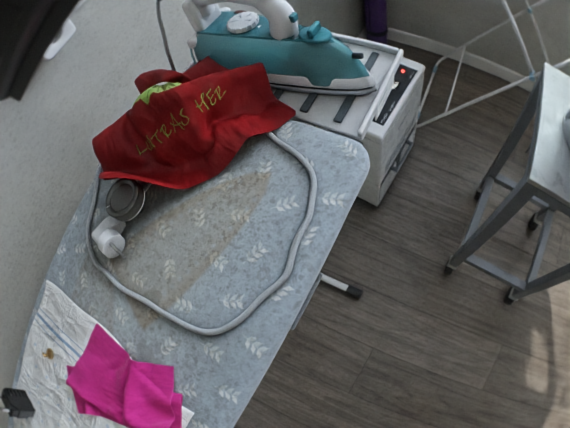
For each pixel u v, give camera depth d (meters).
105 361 0.352
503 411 0.925
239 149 0.427
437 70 1.519
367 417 1.042
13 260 0.460
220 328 0.343
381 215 1.310
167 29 0.605
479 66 1.466
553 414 0.844
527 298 1.067
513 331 1.037
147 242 0.405
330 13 1.218
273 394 1.135
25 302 0.505
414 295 1.176
